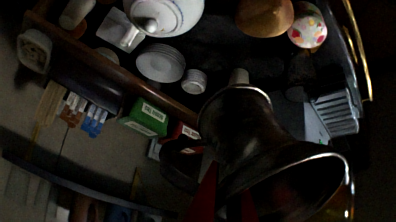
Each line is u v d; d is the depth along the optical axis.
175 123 0.593
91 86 0.437
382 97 1.340
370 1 0.999
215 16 0.478
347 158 1.121
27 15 0.301
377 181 1.140
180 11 0.346
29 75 0.552
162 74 0.659
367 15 1.116
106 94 0.462
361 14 1.139
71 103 0.447
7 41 0.489
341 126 0.651
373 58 1.448
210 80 0.715
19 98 0.518
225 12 0.461
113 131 0.752
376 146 1.259
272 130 0.162
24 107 0.529
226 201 0.116
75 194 0.496
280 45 0.512
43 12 0.376
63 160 0.599
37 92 0.569
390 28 1.089
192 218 0.097
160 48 0.561
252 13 0.361
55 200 0.545
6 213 0.402
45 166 0.549
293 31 0.374
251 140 0.157
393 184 1.012
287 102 0.592
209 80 0.716
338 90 0.499
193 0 0.341
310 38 0.367
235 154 0.157
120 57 0.683
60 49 0.396
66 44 0.378
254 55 0.569
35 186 0.507
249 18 0.376
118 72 0.447
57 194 0.556
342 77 0.487
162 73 0.656
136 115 0.497
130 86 0.491
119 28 0.501
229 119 0.188
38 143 0.547
